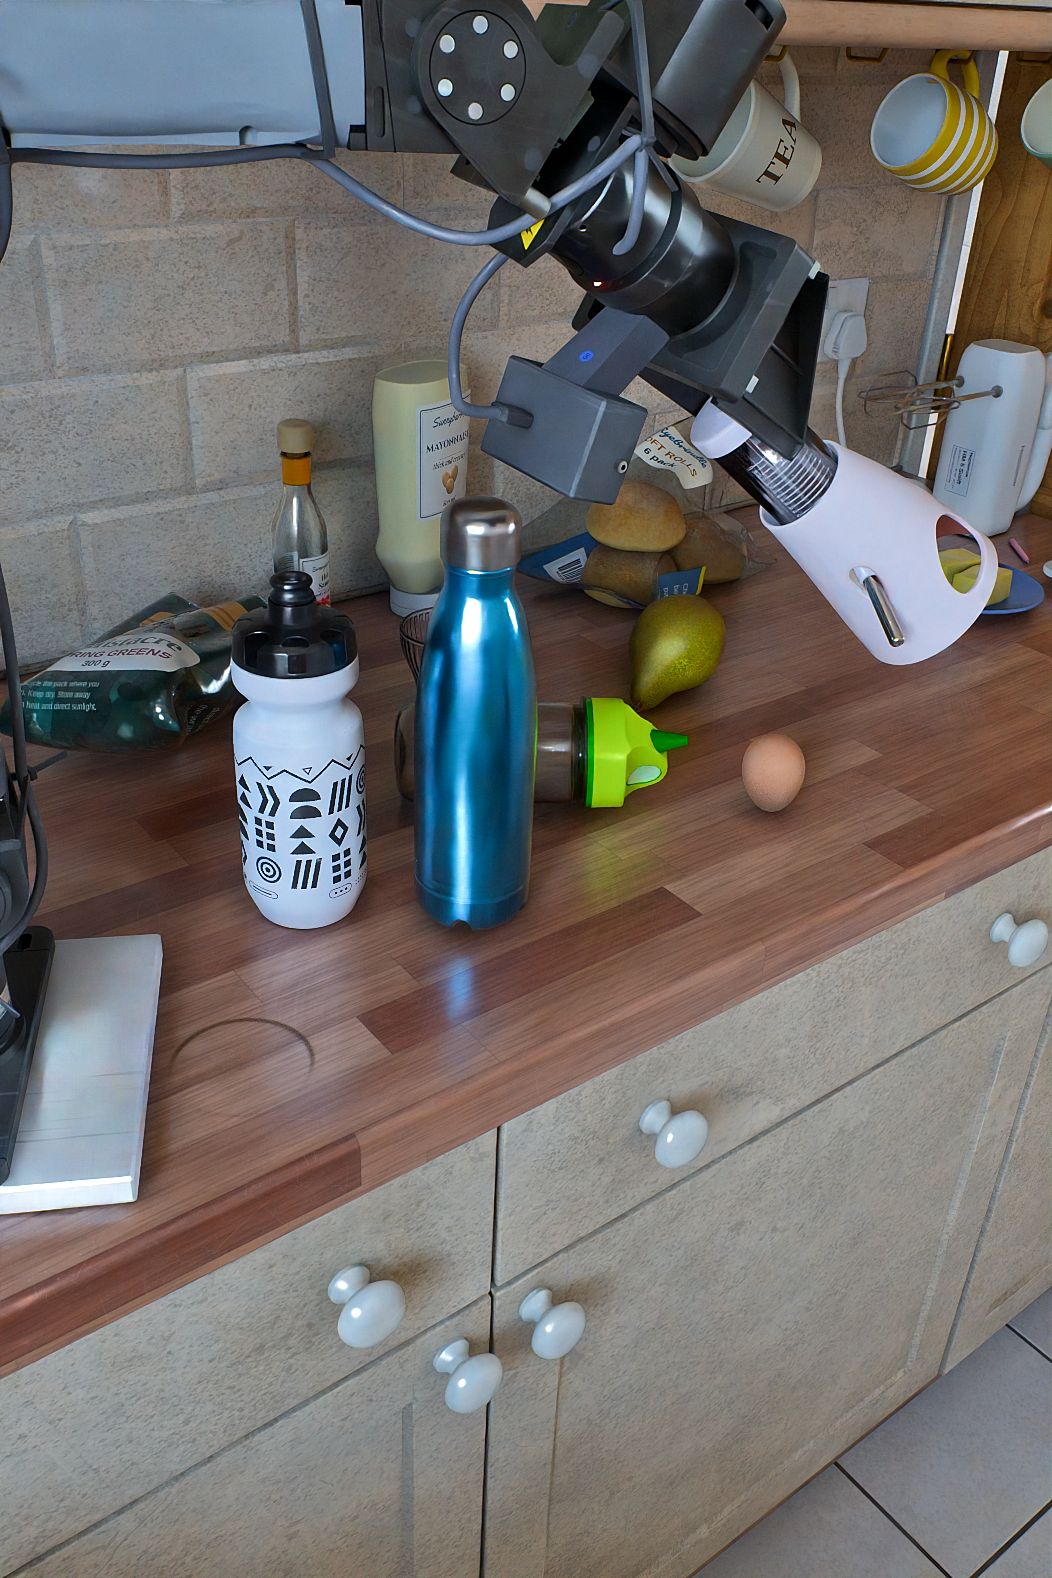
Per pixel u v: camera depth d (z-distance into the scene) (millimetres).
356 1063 704
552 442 610
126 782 939
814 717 1069
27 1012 688
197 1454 718
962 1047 1100
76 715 906
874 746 1031
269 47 478
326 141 498
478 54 492
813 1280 1134
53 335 983
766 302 600
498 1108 714
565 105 511
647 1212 901
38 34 454
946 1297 1342
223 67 477
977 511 1432
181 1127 660
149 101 475
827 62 1311
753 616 1240
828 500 712
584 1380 961
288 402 1118
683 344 630
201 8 468
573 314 1257
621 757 888
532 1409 922
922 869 889
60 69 461
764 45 540
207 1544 768
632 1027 758
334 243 1082
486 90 499
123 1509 704
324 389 1133
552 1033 731
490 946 795
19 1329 574
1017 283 1527
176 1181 630
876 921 878
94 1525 696
